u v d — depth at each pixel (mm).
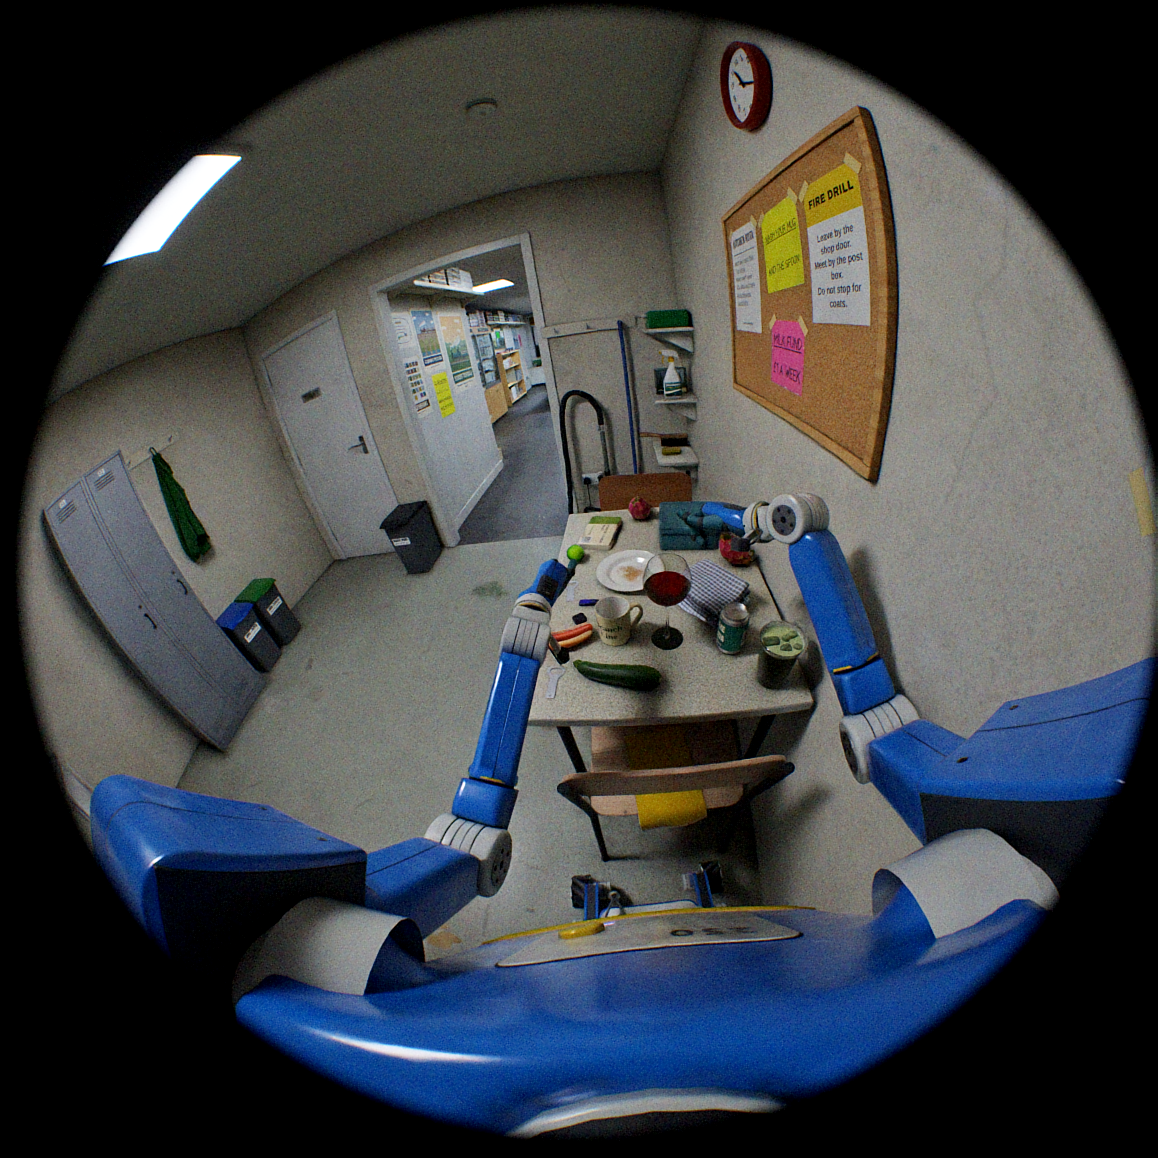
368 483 2586
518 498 3482
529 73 382
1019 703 111
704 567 950
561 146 916
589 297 1755
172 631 1174
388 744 1476
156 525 1270
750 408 955
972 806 82
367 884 176
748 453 1045
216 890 54
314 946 67
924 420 301
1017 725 95
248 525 2092
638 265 1614
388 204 1074
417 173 878
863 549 488
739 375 956
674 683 755
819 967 57
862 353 374
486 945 186
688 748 904
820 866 517
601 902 895
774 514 460
